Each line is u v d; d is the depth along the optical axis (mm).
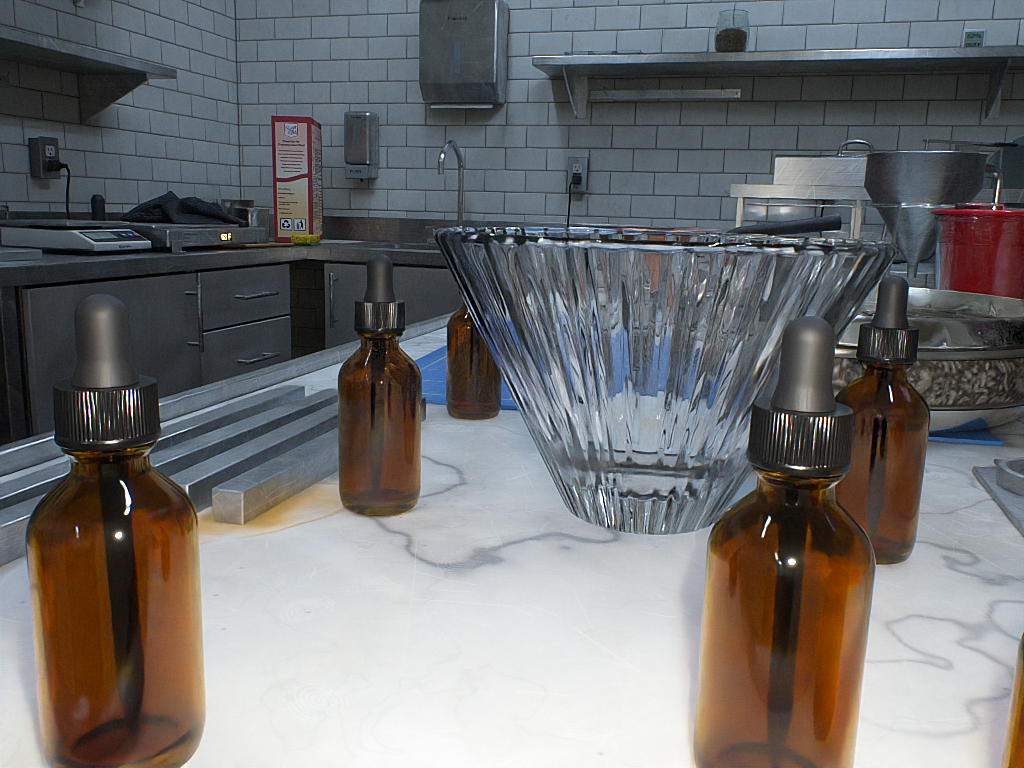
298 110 3379
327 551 367
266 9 3343
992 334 546
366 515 411
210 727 242
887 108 2820
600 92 3050
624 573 353
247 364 2429
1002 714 259
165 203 2558
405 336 956
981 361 545
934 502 453
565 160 3131
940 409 552
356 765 227
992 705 263
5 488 385
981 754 239
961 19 2721
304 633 296
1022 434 604
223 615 307
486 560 362
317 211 3100
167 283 2142
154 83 2977
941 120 2784
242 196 3508
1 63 2389
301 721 246
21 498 384
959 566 369
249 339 2504
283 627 300
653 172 3056
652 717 252
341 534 386
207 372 2325
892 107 2815
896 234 1186
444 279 2657
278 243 2671
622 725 248
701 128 2986
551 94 3105
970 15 2712
